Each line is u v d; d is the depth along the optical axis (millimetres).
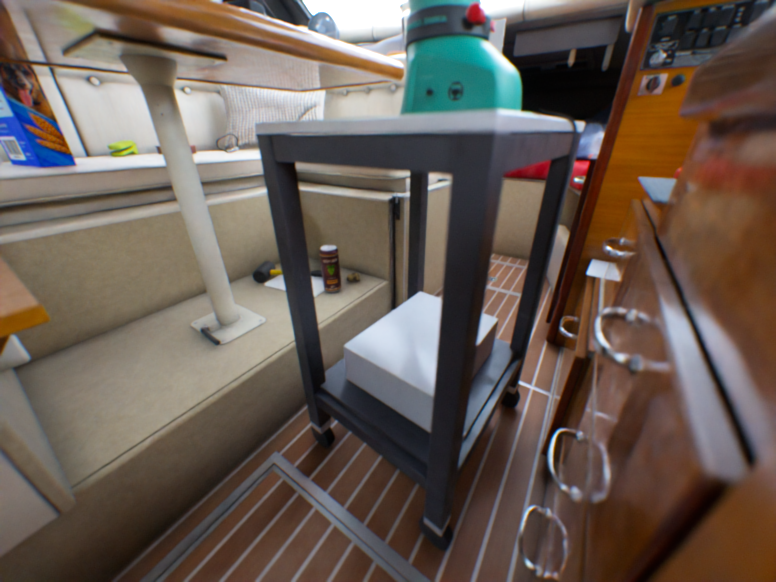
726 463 140
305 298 589
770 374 145
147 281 932
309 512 659
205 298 1056
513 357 798
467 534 620
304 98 1469
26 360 593
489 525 634
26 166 818
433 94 435
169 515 631
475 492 692
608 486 266
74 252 780
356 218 1135
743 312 181
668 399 198
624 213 895
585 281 960
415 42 442
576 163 1501
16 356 575
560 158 589
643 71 765
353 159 363
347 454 777
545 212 640
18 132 747
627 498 218
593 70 2334
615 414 308
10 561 437
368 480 718
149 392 672
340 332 982
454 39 414
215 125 1557
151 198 980
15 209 752
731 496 118
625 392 296
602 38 1440
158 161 953
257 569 573
